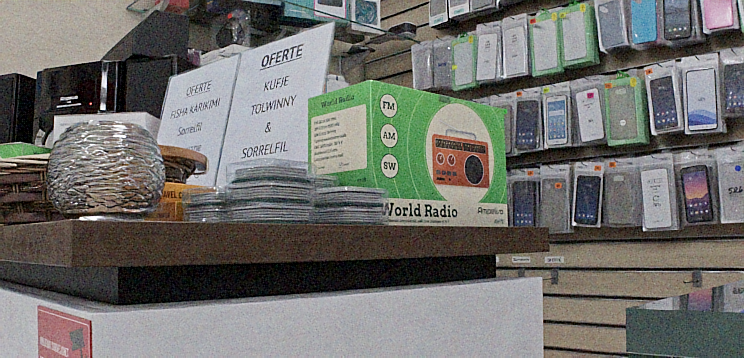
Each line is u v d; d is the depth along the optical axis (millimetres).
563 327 1965
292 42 940
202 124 1045
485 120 851
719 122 1572
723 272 1619
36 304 522
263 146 915
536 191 1982
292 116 889
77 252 412
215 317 486
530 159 2089
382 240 613
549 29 1951
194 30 2157
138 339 441
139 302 491
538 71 1984
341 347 572
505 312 751
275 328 524
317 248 557
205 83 1077
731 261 1605
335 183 754
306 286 608
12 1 1728
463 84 2195
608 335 1853
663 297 1738
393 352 617
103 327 424
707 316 100
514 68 2050
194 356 471
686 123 1632
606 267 1872
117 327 431
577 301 1936
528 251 788
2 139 1319
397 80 2556
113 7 1953
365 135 718
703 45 1684
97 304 483
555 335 1984
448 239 681
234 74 1023
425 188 762
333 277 632
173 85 1152
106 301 497
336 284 634
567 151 1991
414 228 645
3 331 615
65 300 516
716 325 99
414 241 644
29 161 720
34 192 743
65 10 1842
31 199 741
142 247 446
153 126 1164
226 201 617
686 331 103
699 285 1663
